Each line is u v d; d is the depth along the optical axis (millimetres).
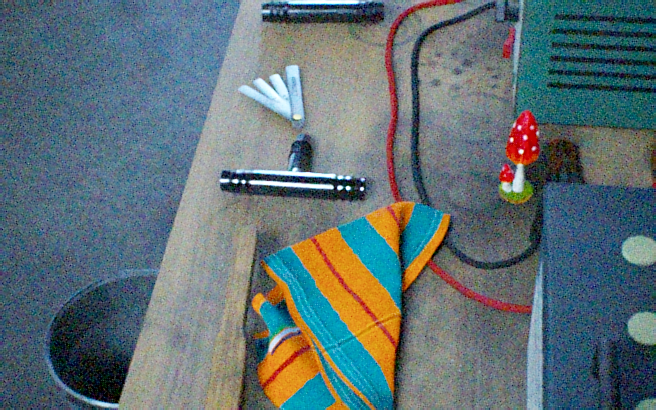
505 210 1211
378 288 1114
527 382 1037
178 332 1104
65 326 1999
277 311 1082
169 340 1098
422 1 1481
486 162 1264
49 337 1950
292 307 1107
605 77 1239
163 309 1125
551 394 798
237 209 1220
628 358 817
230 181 1217
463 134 1298
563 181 1218
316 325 1093
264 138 1299
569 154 1257
